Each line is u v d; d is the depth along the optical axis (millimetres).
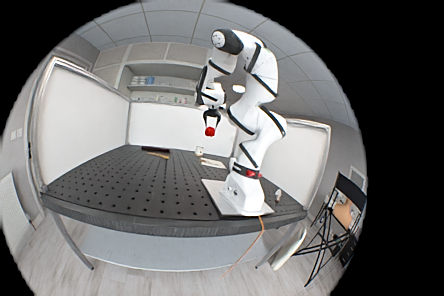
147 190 430
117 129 1036
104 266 612
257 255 677
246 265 799
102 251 550
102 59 792
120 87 1217
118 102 869
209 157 1291
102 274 542
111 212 287
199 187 526
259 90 221
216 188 516
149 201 369
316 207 1377
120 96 860
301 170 537
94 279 471
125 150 1030
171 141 1451
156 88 1578
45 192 239
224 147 1544
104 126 766
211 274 734
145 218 299
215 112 676
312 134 393
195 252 710
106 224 275
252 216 366
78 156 523
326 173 1133
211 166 919
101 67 889
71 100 303
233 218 348
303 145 499
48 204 226
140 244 696
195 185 539
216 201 412
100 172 502
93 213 262
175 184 516
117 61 898
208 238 843
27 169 384
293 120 536
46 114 176
